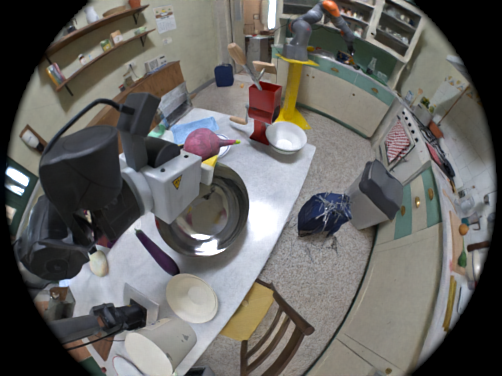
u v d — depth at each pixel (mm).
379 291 580
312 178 1392
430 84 511
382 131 1310
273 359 621
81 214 77
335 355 440
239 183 374
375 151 1565
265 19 3041
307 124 1730
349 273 963
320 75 1308
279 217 432
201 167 207
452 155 413
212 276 357
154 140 152
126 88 998
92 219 93
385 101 1018
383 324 342
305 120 1767
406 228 621
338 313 795
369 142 1656
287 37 1235
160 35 904
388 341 218
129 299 280
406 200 721
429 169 491
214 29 1464
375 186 734
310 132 1679
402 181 810
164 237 304
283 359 186
